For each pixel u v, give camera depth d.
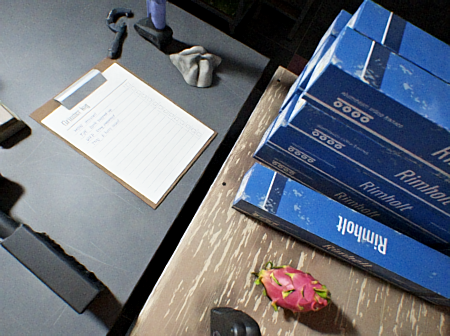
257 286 0.491
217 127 0.589
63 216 0.454
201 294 0.466
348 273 0.540
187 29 0.678
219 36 0.694
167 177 0.516
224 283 0.481
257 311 0.475
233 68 0.663
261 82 1.730
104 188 0.486
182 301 0.455
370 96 0.331
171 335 0.433
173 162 0.530
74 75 0.559
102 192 0.483
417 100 0.326
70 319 0.404
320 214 0.491
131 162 0.511
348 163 0.457
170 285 0.460
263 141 0.551
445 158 0.355
